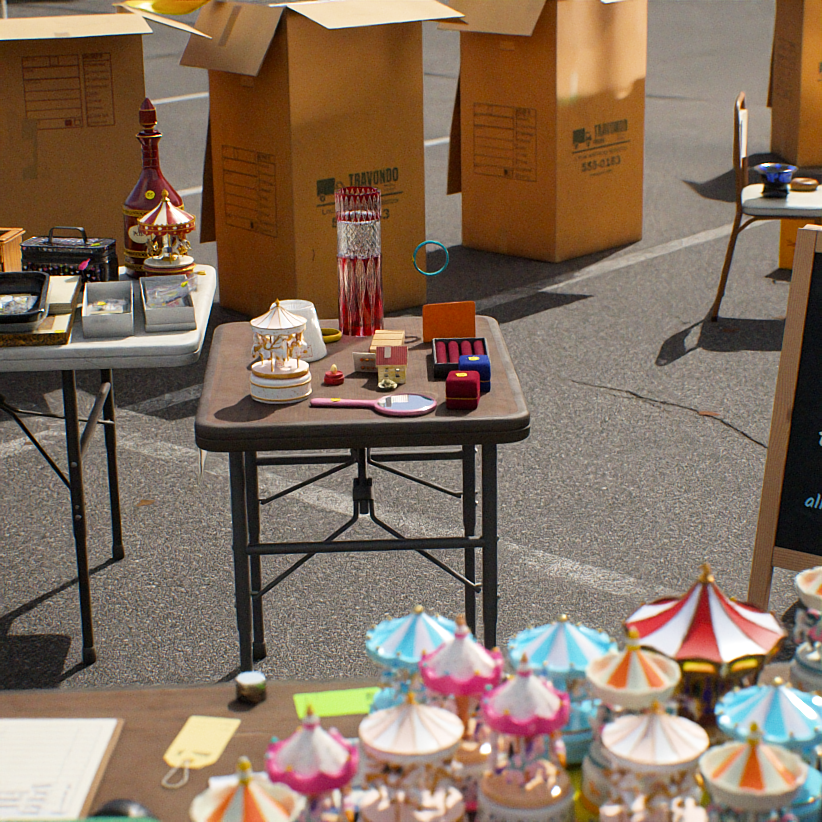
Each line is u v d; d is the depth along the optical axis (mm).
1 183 6338
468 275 7674
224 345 3858
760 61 14416
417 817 1885
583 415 5818
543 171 7780
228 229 7090
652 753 1814
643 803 1819
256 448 3340
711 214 8785
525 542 4792
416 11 6655
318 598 4466
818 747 2107
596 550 4730
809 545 4112
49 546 4826
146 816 1855
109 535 4894
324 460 4017
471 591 4123
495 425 3347
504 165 7920
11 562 4725
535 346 6603
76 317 4105
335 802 1868
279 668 4096
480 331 3927
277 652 4176
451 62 14722
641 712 2027
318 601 4449
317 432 3336
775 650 2084
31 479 5333
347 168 6831
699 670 2038
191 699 2280
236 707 2257
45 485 5282
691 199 9147
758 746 1765
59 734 2189
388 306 7094
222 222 7114
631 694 1939
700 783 1849
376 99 6842
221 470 5378
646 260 7879
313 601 4449
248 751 2149
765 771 1756
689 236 8324
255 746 2160
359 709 2245
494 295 7337
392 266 7062
